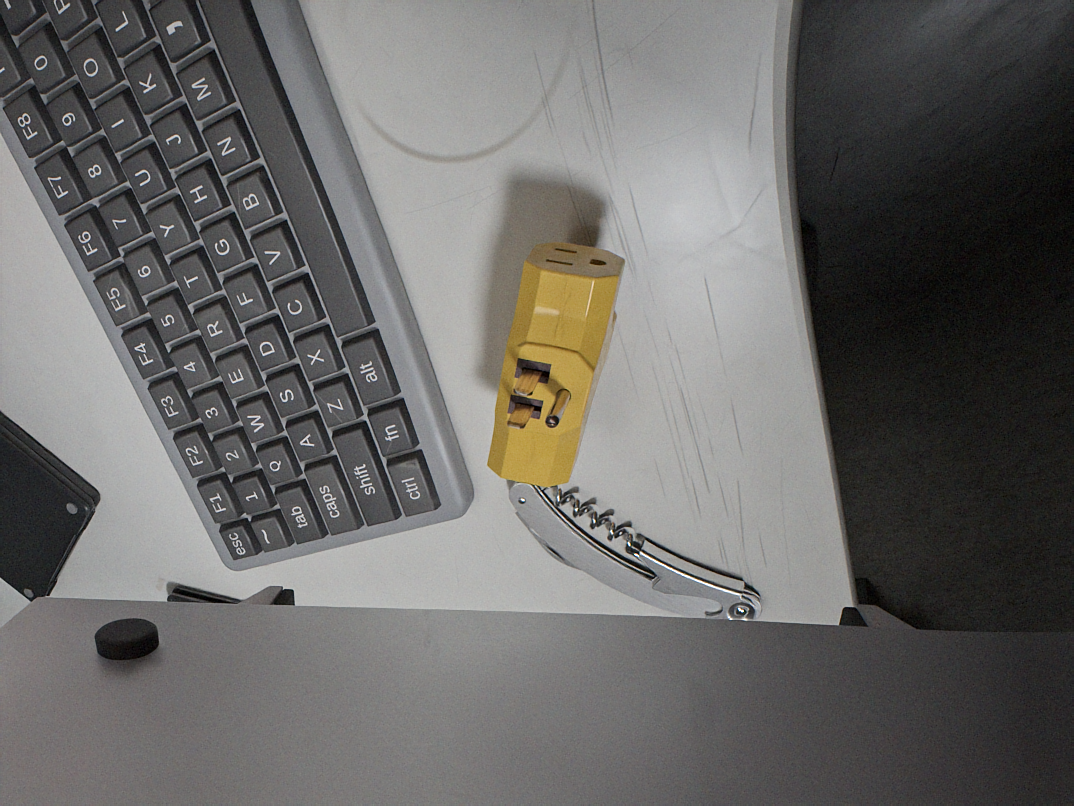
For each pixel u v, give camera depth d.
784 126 0.287
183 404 0.426
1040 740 0.061
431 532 0.444
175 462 0.456
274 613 0.092
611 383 0.362
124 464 0.496
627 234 0.323
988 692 0.067
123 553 0.542
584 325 0.301
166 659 0.085
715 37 0.281
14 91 0.362
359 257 0.358
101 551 0.548
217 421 0.425
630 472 0.383
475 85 0.312
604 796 0.060
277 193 0.353
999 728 0.063
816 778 0.060
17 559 0.561
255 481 0.439
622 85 0.295
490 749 0.066
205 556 0.516
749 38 0.279
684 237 0.316
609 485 0.391
